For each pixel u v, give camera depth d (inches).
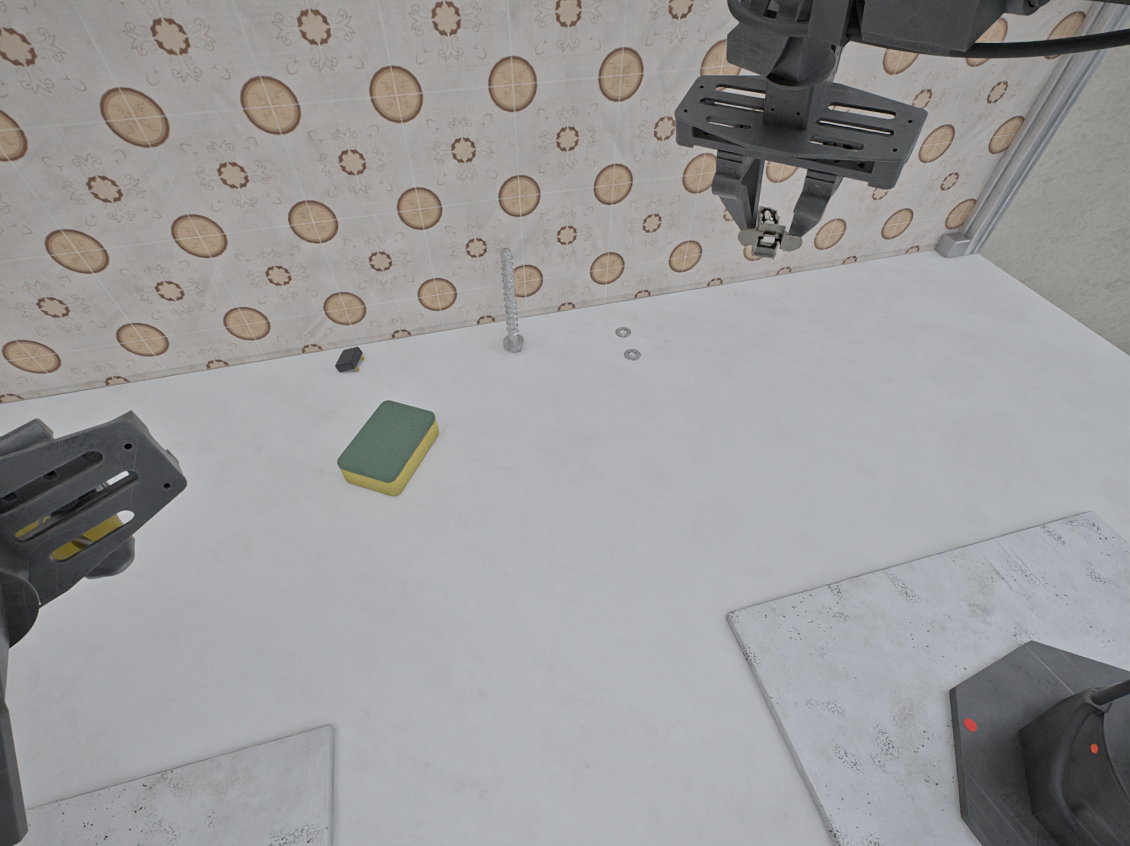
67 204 19.83
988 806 13.94
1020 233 38.02
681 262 29.12
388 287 25.64
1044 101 27.23
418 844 14.01
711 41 21.55
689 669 16.89
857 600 18.01
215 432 23.54
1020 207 36.22
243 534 20.15
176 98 18.43
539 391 25.19
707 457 22.54
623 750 15.41
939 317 28.88
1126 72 30.60
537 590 18.64
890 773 14.72
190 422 23.94
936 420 23.90
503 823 14.30
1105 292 45.52
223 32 17.53
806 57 11.75
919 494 21.27
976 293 30.34
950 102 26.36
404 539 19.99
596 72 21.27
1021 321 28.63
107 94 17.88
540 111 21.77
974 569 18.74
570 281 28.12
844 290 30.57
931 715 15.68
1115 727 12.60
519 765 15.18
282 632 17.70
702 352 27.02
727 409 24.38
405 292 26.07
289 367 26.36
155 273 22.40
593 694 16.41
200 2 16.87
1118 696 12.07
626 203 25.73
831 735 15.34
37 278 21.36
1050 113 27.03
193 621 17.95
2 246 20.25
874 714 15.70
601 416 24.12
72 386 25.07
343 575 19.04
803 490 21.41
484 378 25.79
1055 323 28.50
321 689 16.53
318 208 22.23
